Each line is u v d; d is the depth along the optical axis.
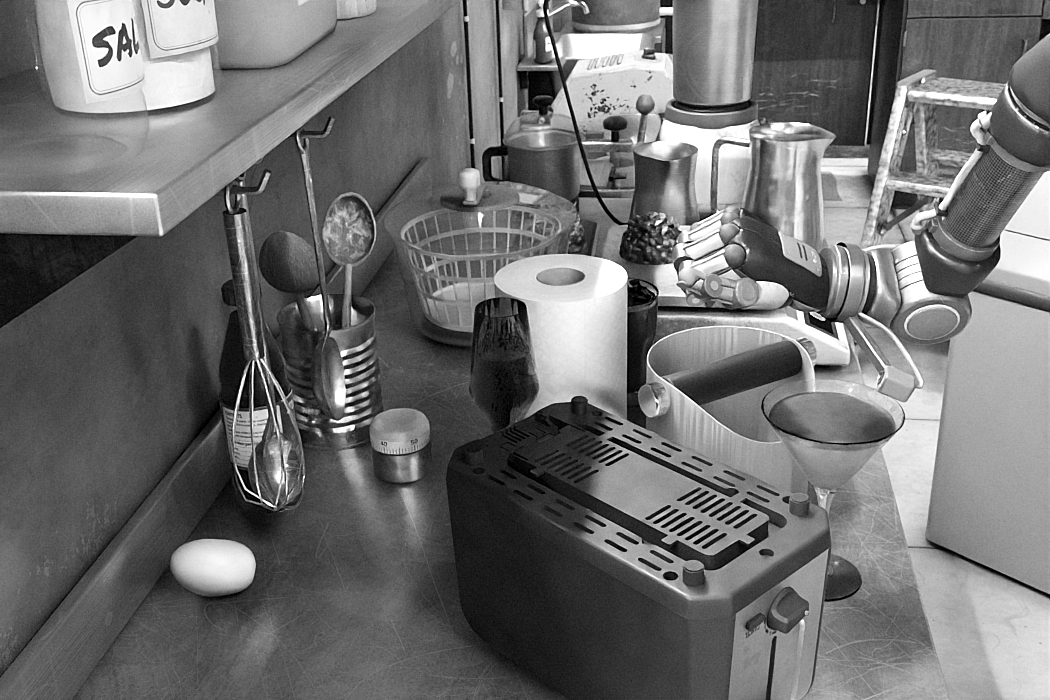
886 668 0.940
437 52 2.222
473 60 2.573
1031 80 0.802
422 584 1.060
